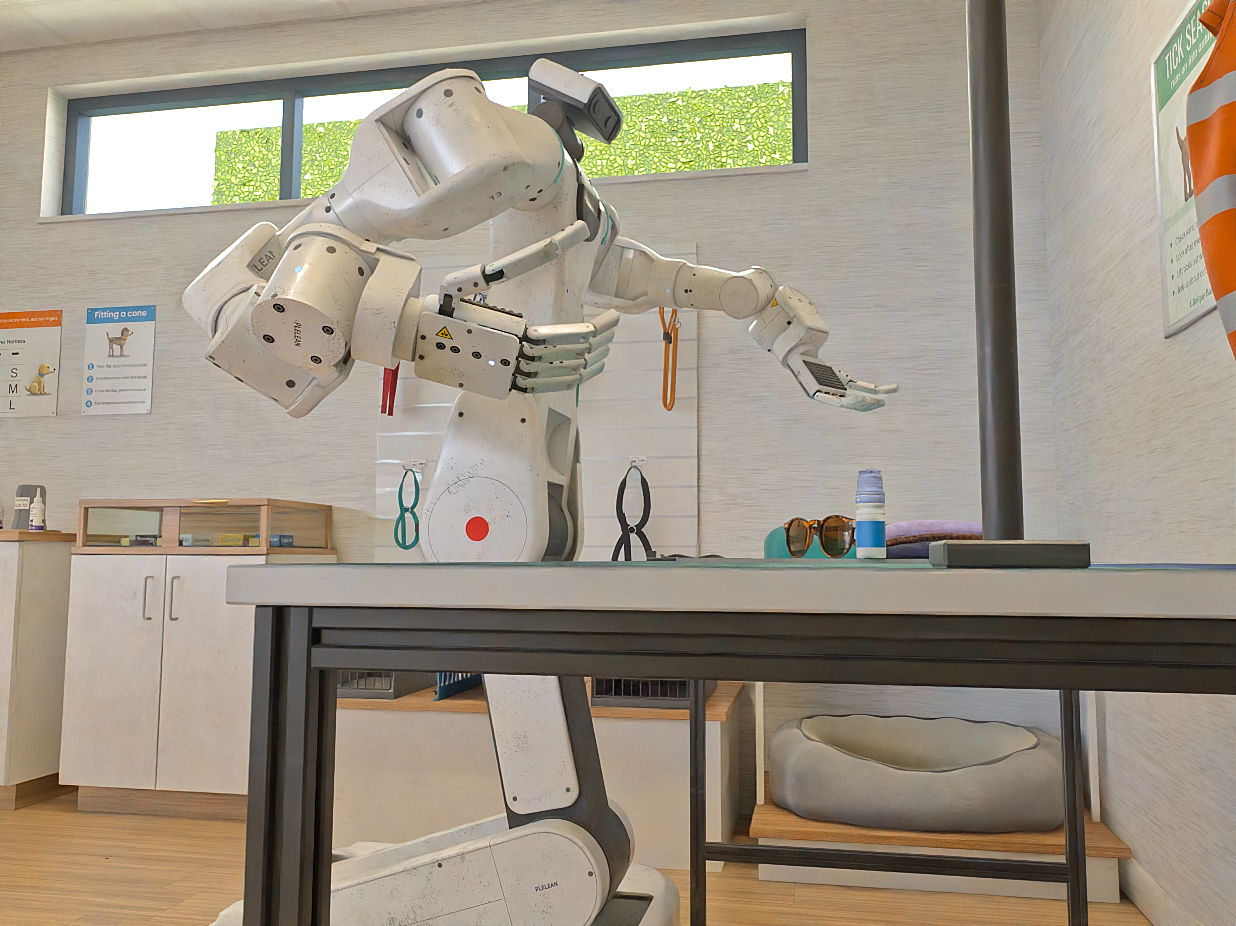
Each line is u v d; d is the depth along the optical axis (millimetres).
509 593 459
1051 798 2475
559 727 1198
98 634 3188
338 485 3587
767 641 451
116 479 3763
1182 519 2048
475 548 1186
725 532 3304
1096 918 2280
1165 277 2105
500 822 1319
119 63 3940
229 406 3701
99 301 3853
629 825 1306
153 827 3015
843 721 2992
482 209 1116
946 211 3265
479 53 3714
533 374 842
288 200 3714
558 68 1276
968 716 3104
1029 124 3241
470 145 1061
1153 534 2225
